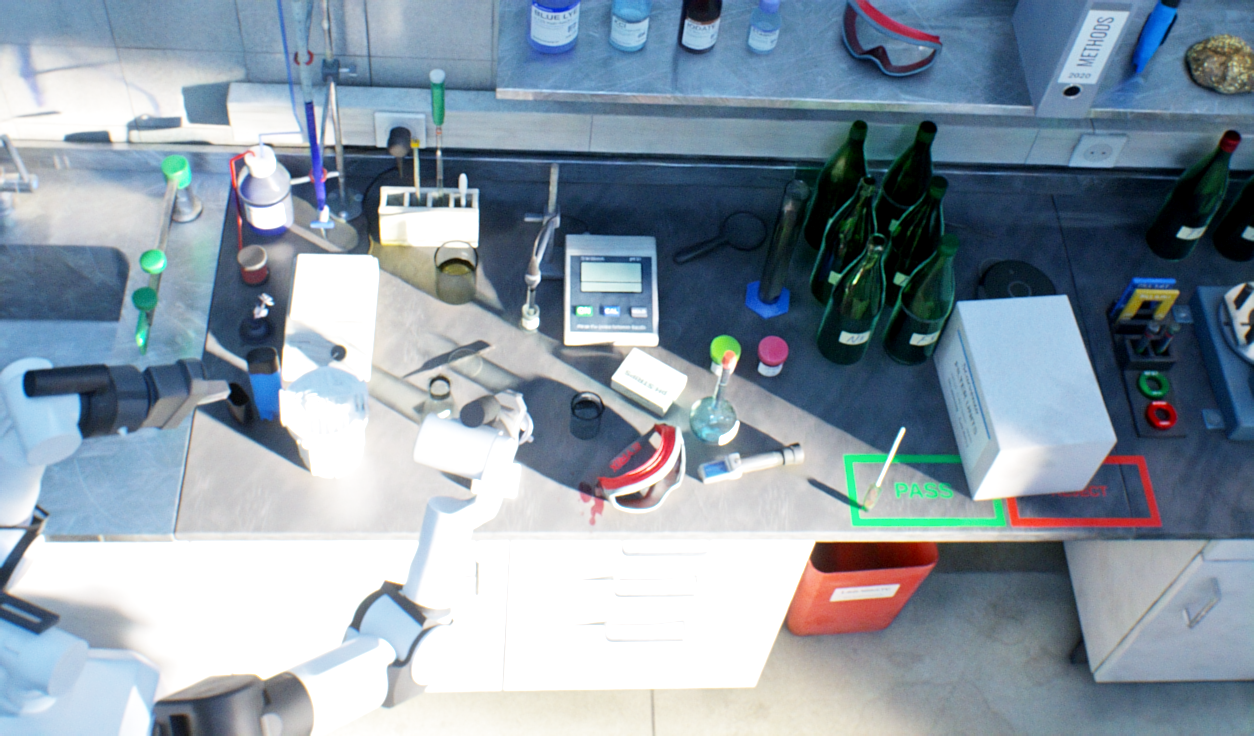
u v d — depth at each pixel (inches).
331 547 96.49
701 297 104.88
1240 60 94.84
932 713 124.84
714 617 108.80
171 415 78.91
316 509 92.32
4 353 106.83
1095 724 125.79
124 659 72.16
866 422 100.26
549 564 100.24
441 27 97.65
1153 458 101.00
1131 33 97.31
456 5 96.16
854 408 100.82
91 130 103.70
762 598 106.57
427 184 108.20
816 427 99.62
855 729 123.33
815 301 105.72
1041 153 107.91
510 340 101.09
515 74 89.43
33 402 72.67
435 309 101.92
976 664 127.82
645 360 99.92
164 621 104.20
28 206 103.35
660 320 103.36
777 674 125.41
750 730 122.34
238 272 101.99
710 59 91.88
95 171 105.72
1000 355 96.63
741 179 110.51
